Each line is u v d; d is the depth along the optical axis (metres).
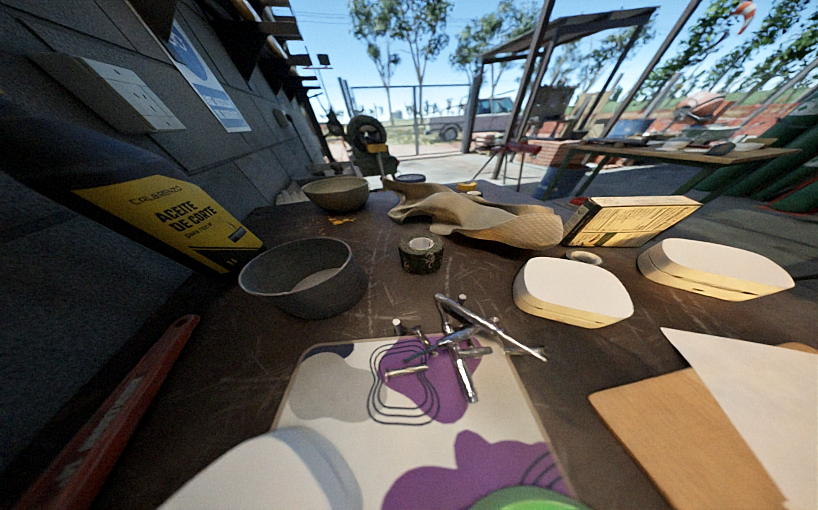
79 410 0.141
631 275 0.227
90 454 0.110
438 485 0.103
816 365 0.138
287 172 0.837
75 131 0.137
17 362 0.135
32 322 0.146
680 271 0.195
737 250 0.207
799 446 0.107
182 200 0.193
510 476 0.104
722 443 0.109
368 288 0.231
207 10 0.559
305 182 0.730
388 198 0.495
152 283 0.227
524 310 0.190
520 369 0.149
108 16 0.290
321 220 0.401
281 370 0.158
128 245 0.217
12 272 0.145
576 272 0.190
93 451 0.111
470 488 0.101
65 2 0.240
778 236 1.528
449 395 0.136
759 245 1.445
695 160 0.955
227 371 0.159
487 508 0.090
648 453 0.107
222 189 0.400
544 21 1.852
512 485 0.101
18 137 0.119
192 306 0.220
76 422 0.135
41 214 0.168
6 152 0.120
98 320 0.177
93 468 0.107
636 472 0.105
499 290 0.218
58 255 0.168
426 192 0.392
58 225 0.174
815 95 1.676
